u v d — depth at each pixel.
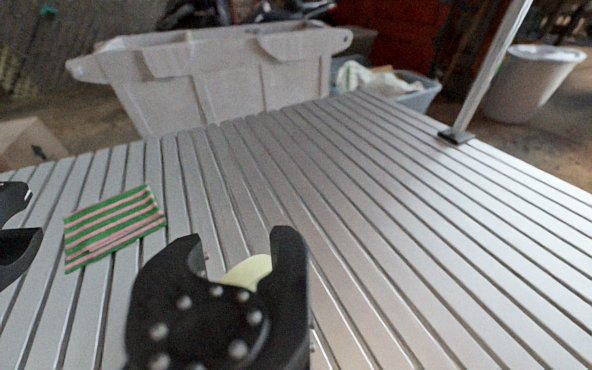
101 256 0.364
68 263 0.358
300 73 1.258
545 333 0.267
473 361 0.251
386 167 0.507
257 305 0.087
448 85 2.537
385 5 2.917
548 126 2.048
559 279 0.314
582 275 0.322
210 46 1.043
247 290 0.095
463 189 0.447
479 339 0.268
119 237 0.389
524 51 1.897
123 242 0.382
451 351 0.259
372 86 1.676
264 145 0.599
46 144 1.752
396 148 0.564
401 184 0.474
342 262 0.356
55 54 3.001
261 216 0.431
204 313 0.084
